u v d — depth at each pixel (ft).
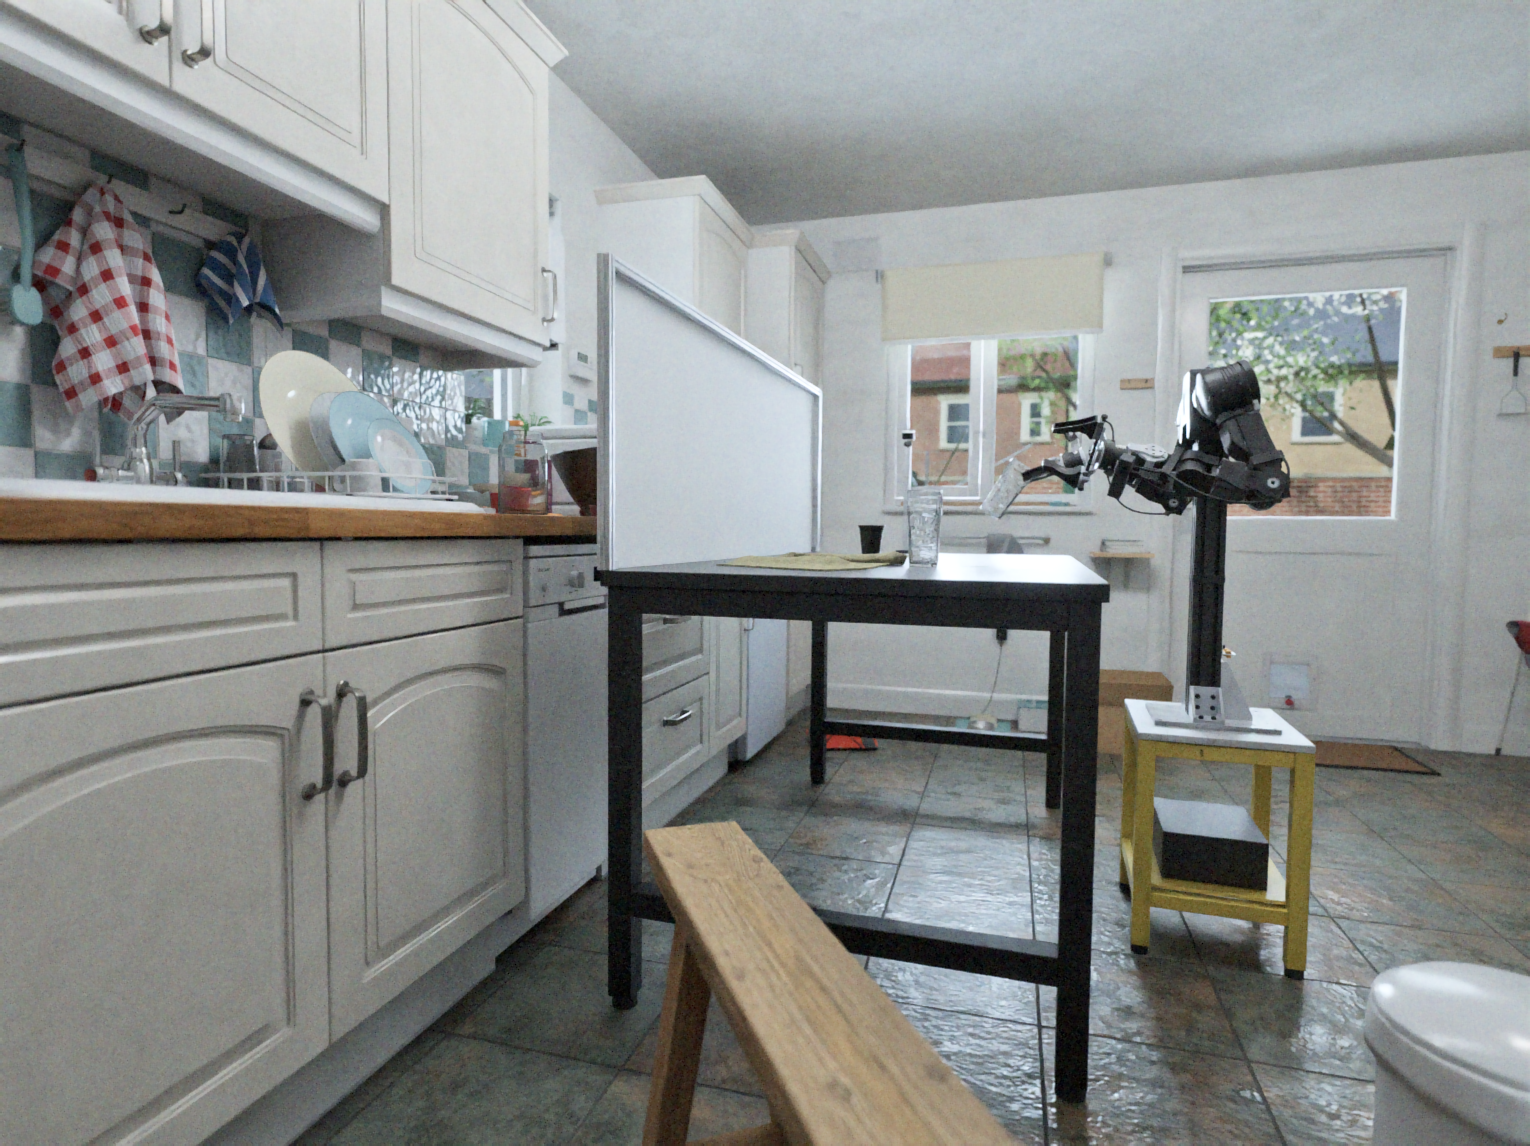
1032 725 12.338
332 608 3.860
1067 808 4.268
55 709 2.750
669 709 7.751
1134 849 5.831
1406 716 11.895
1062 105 9.908
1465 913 6.554
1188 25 8.335
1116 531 12.590
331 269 5.602
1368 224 11.511
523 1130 4.095
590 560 6.152
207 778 3.278
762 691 10.714
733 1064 4.613
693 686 8.330
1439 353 11.556
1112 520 12.598
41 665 2.707
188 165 4.867
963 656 13.307
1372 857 7.669
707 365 6.512
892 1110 1.977
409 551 4.345
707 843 3.616
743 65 9.114
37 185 4.424
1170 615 12.684
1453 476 11.342
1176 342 12.241
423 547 4.448
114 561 2.919
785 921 2.916
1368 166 11.479
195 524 3.132
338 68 5.012
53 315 4.484
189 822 3.211
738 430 7.221
